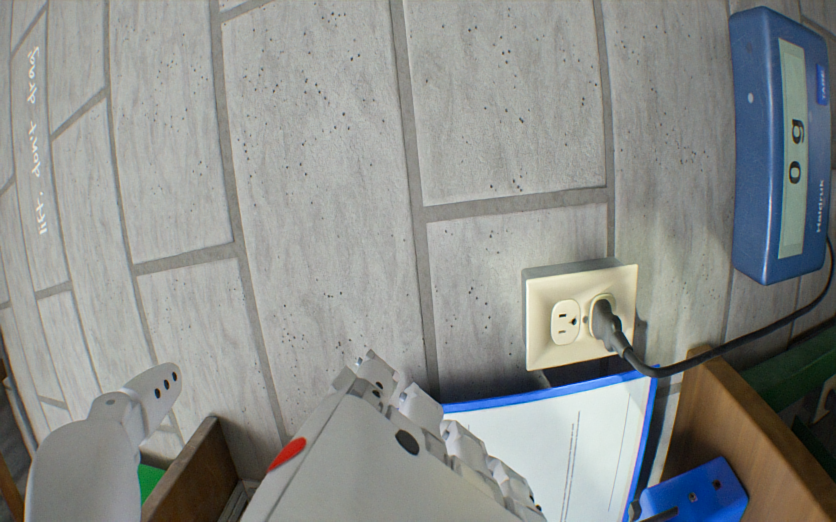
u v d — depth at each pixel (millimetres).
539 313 300
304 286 360
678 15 259
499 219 330
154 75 314
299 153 328
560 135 305
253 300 371
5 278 426
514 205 327
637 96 288
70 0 285
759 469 193
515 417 309
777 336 329
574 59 287
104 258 377
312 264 354
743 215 250
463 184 324
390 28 295
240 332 381
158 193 347
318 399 392
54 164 350
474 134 313
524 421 309
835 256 284
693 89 276
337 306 362
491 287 346
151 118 326
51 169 353
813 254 206
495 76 298
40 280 405
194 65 310
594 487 326
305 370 384
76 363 436
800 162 188
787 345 332
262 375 393
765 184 211
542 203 324
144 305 388
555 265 328
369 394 86
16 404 534
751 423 213
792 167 191
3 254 410
